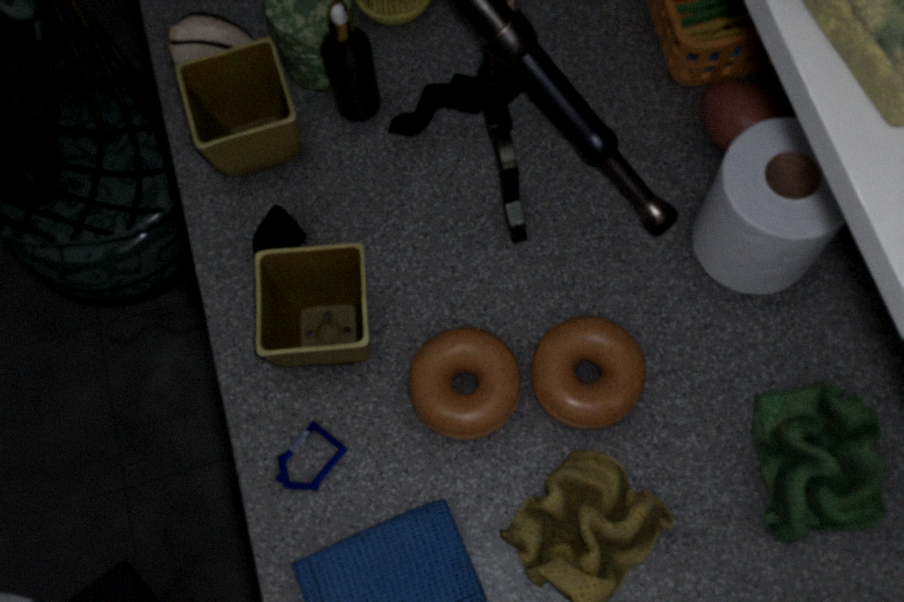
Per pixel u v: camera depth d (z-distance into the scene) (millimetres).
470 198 840
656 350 785
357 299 798
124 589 1071
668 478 750
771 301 795
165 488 1691
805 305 793
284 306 783
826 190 704
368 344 711
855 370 773
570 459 751
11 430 1740
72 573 1649
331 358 735
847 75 403
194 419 1732
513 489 752
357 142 864
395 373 788
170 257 1732
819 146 405
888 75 378
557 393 736
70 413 1746
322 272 767
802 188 743
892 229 379
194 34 843
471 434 738
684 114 858
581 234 823
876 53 380
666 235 820
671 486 748
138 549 1657
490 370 745
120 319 1803
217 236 838
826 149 400
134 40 2014
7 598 1052
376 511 751
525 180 843
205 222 843
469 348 751
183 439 1720
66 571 1650
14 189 1637
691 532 735
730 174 712
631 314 797
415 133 854
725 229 733
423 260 822
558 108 698
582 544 732
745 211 701
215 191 853
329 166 857
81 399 1754
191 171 861
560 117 702
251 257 830
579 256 817
